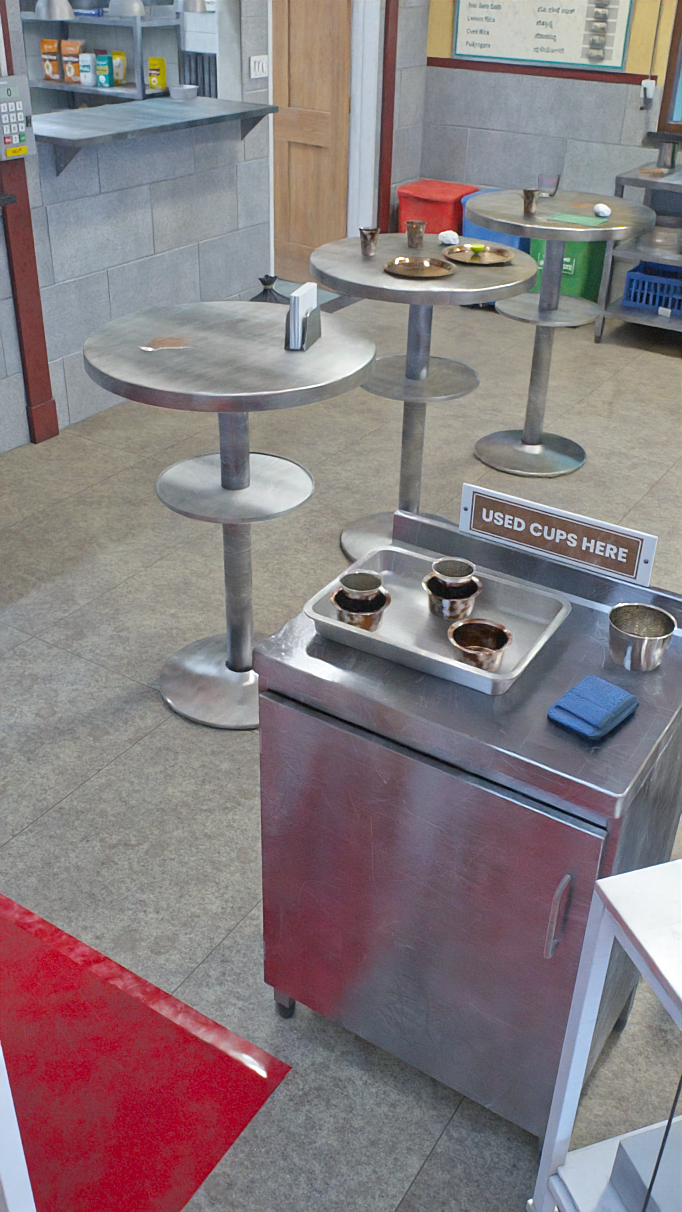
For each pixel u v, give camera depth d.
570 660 1.675
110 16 7.094
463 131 6.376
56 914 2.383
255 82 5.105
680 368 5.578
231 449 2.734
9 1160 1.426
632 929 1.333
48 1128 1.952
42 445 4.549
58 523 3.954
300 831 1.799
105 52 7.354
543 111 6.080
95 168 4.430
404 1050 1.901
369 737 1.626
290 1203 1.852
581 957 1.471
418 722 1.546
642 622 1.700
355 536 3.865
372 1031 1.929
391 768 1.617
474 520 1.877
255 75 5.072
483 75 6.176
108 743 2.889
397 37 5.992
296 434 4.716
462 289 3.081
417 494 3.742
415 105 6.356
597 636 1.735
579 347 5.830
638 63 5.717
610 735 1.518
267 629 3.383
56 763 2.815
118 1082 2.034
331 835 1.760
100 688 3.098
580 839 1.476
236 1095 2.017
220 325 2.743
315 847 1.795
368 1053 2.105
